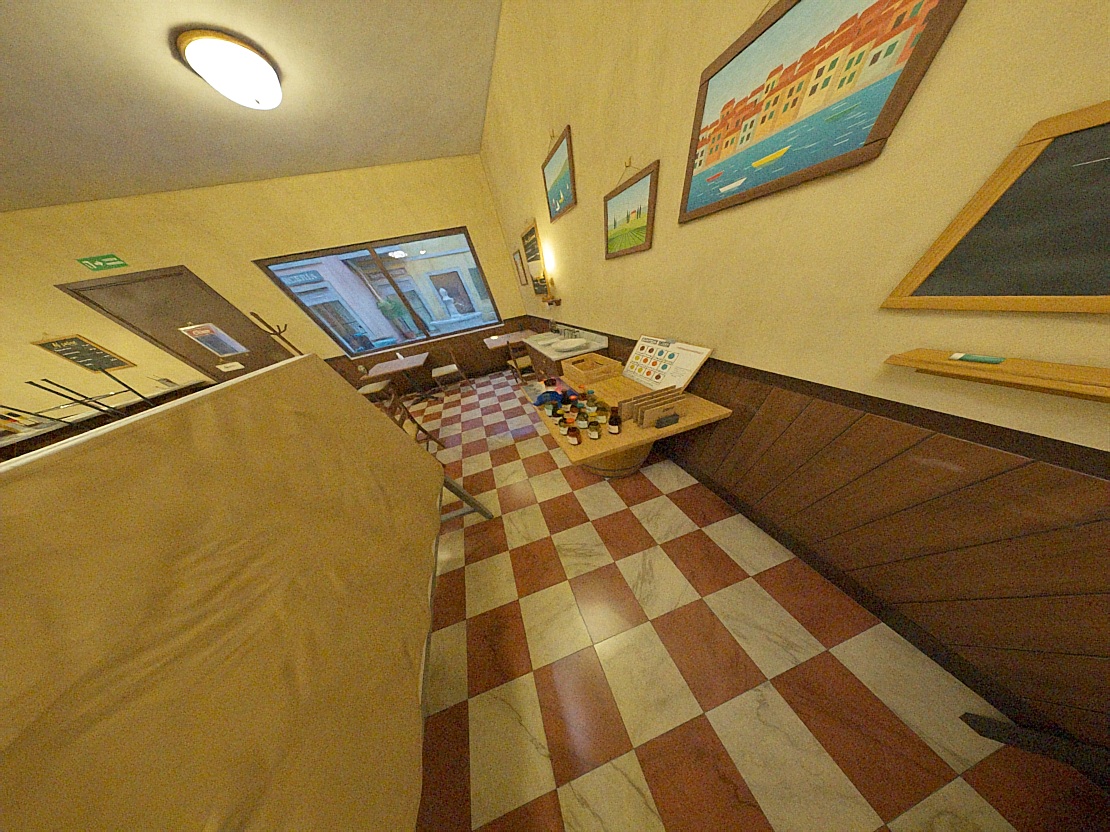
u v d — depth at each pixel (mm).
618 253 1099
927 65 346
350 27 1057
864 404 579
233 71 1059
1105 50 266
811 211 517
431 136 1852
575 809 595
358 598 388
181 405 294
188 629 220
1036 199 322
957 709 620
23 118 1153
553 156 1223
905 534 620
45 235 1844
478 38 1211
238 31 993
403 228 2400
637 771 624
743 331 762
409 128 1723
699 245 766
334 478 454
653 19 616
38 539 179
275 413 403
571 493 1457
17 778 143
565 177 1210
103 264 2016
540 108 1165
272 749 237
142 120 1279
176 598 222
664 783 604
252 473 336
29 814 142
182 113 1285
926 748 583
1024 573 477
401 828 297
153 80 1106
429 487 802
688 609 889
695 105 617
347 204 2183
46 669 162
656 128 727
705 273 789
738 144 567
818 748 608
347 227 2283
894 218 431
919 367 431
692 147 650
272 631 272
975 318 404
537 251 1974
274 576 301
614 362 1287
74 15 857
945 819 513
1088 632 441
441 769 680
